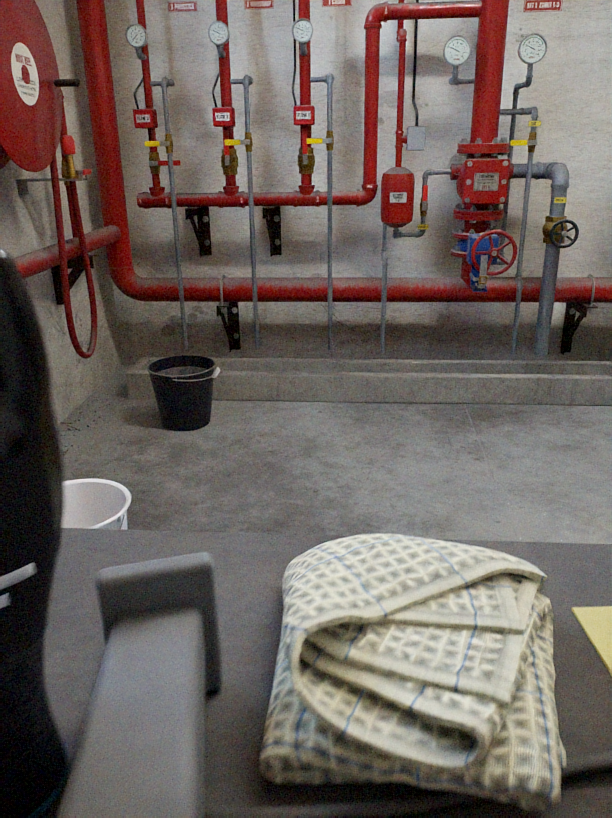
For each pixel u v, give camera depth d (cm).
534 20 289.2
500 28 267.8
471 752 24.9
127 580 28.2
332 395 304.2
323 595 30.5
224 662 33.5
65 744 29.0
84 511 183.6
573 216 316.9
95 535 44.5
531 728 26.0
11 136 197.2
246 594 38.5
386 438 267.6
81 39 282.9
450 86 301.1
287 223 328.8
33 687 24.8
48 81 219.5
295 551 42.4
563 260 324.6
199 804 21.6
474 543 42.9
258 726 29.8
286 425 281.5
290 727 27.0
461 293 306.9
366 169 293.7
